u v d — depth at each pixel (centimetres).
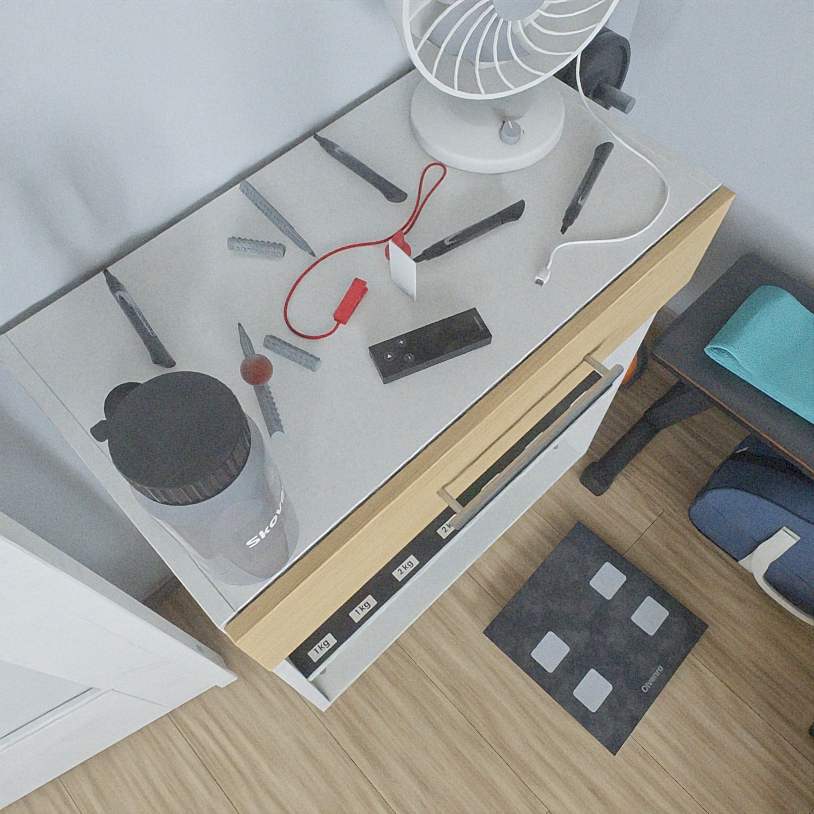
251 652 62.3
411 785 125.3
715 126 126.9
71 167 67.0
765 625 137.3
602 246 76.4
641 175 81.2
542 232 77.4
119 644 91.8
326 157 83.1
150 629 90.1
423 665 134.5
